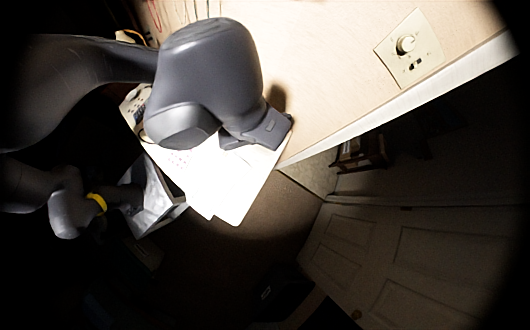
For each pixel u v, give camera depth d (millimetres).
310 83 232
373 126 198
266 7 83
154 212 301
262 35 155
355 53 100
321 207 1201
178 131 76
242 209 315
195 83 53
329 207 1075
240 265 805
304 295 520
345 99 208
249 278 773
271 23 118
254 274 805
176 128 73
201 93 64
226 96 75
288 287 715
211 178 305
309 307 383
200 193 284
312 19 83
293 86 270
